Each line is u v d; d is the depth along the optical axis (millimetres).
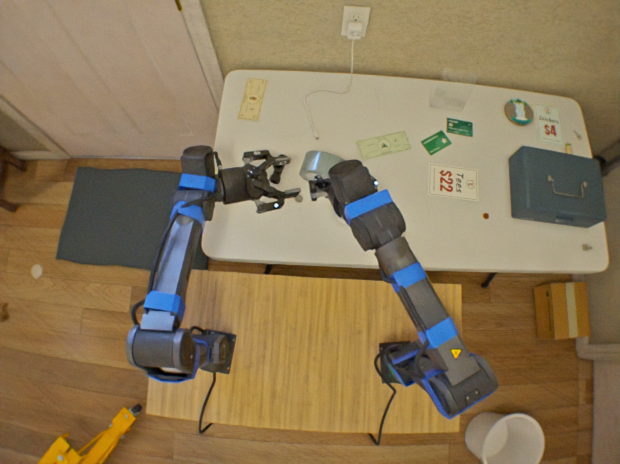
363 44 1100
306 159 863
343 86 1191
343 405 901
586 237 1058
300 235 1057
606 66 1039
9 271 1756
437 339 525
